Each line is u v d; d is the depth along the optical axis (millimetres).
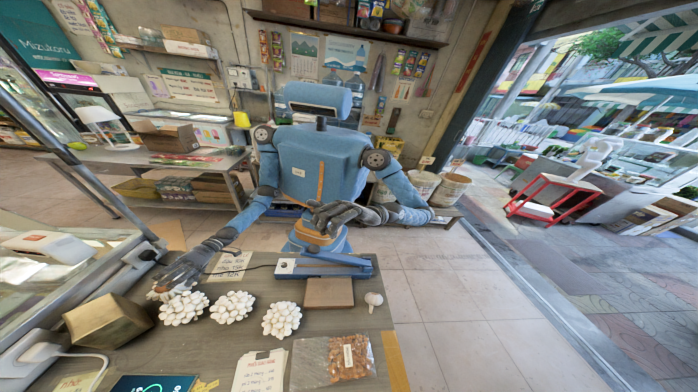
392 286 1408
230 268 669
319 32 2118
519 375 1021
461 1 2001
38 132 354
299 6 1827
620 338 1260
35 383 388
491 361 1062
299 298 604
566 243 2142
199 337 486
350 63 2339
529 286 1548
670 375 1103
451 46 2272
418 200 688
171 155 1437
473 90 2324
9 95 317
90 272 491
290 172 832
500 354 1098
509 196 3128
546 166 2702
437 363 1026
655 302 1555
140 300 546
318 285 612
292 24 2046
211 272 647
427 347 1087
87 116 1229
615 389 1014
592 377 1050
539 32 1767
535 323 1284
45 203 1758
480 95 2206
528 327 1255
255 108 2661
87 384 395
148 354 447
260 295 598
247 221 721
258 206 788
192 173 2585
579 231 2404
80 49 2115
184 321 473
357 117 2823
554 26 1600
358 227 1970
